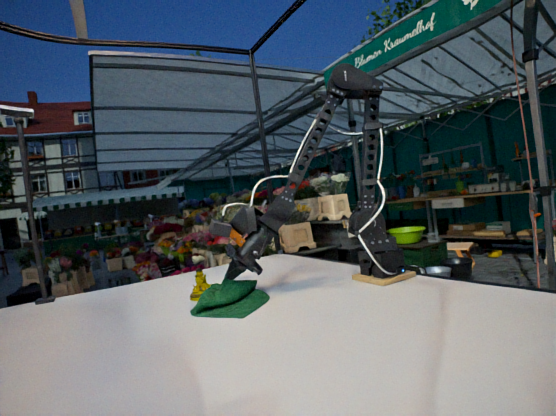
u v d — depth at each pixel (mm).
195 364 525
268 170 1548
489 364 402
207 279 1186
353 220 895
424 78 4713
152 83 3107
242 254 860
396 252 877
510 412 315
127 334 699
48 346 654
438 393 363
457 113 5215
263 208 3704
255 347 565
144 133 4818
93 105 3376
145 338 666
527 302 579
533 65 2071
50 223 15658
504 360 404
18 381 520
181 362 538
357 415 349
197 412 389
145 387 460
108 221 15489
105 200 13914
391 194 6160
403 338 527
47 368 548
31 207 1076
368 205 866
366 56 2743
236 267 847
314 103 3846
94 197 14308
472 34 3573
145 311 867
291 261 1330
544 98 4093
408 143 6174
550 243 2129
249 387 438
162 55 2555
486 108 4727
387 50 2546
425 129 5752
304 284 944
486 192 4406
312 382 432
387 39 2524
